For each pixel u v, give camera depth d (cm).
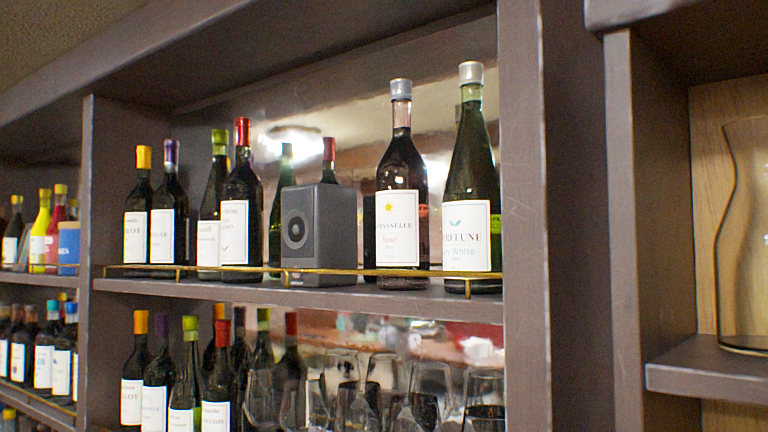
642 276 45.3
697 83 61.1
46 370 152.8
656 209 49.7
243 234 95.2
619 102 45.7
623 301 44.9
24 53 182.3
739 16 43.6
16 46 176.1
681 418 53.7
